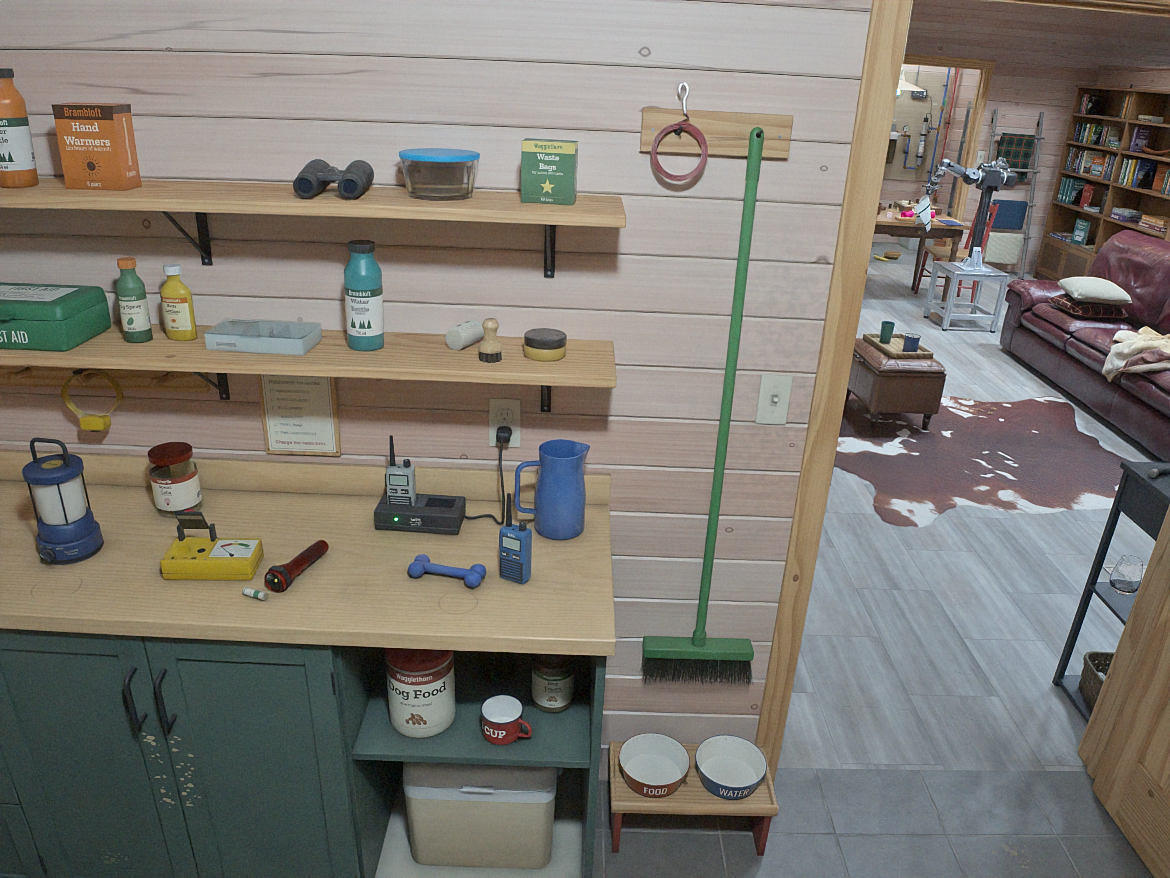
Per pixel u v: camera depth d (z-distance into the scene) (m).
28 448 1.916
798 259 1.742
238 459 1.919
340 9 1.549
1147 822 2.108
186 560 1.588
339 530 1.801
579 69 1.593
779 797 2.305
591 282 1.762
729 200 1.698
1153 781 2.099
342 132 1.639
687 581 2.063
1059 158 8.449
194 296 1.775
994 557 3.521
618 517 1.990
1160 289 5.259
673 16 1.556
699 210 1.702
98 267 1.745
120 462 1.909
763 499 1.971
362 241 1.622
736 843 2.160
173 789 1.677
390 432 1.900
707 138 1.624
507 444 1.906
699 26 1.562
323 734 1.614
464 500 1.857
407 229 1.716
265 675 1.564
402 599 1.584
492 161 1.662
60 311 1.576
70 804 1.707
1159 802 2.069
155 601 1.538
